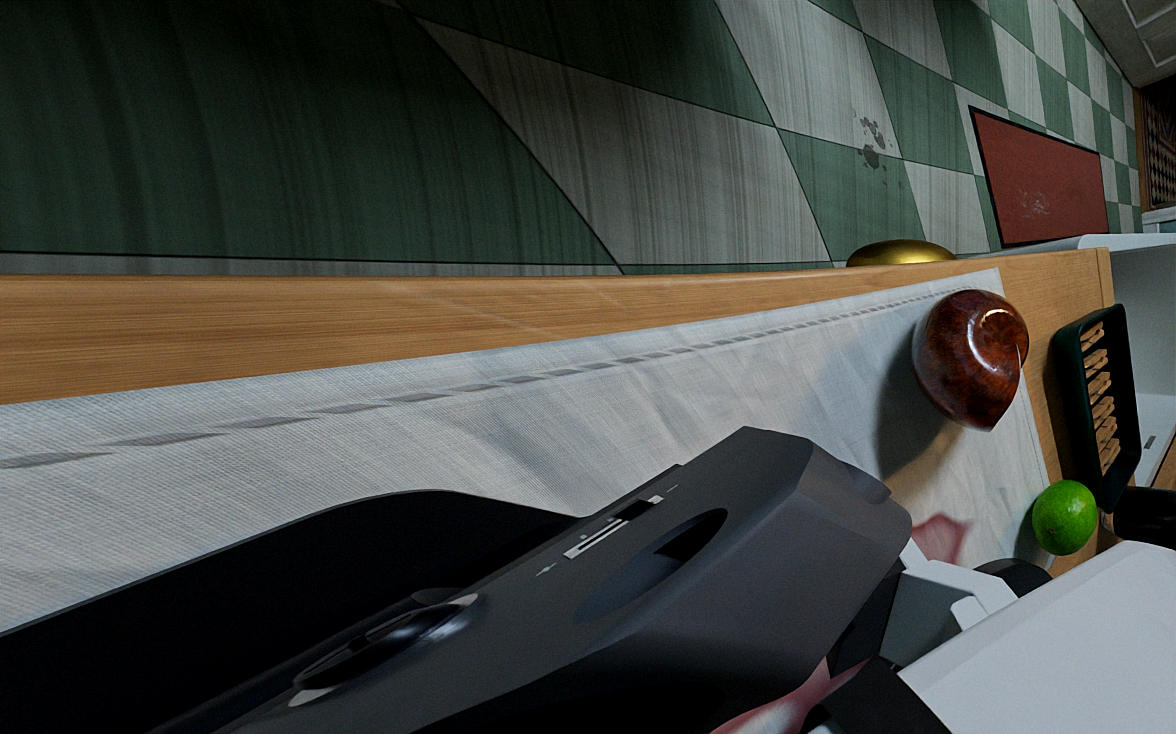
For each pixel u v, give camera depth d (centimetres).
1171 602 7.9
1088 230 218.8
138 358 8.5
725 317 12.7
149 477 8.5
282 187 54.6
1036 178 170.1
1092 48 221.5
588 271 66.0
